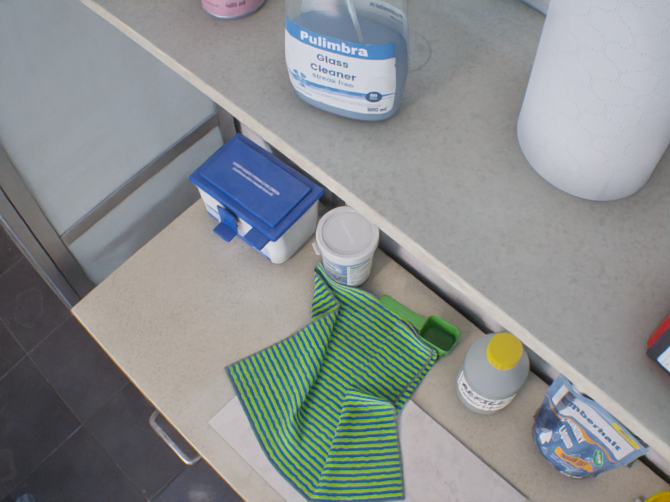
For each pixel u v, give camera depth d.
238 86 0.522
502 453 0.944
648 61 0.343
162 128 1.075
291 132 0.497
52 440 1.808
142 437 1.812
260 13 0.564
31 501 1.719
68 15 0.791
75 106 0.900
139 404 1.859
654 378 0.396
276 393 0.996
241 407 0.988
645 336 0.410
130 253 1.219
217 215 1.115
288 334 1.046
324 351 1.018
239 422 0.977
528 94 0.455
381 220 0.461
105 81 0.914
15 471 1.761
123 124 0.999
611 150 0.413
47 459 1.780
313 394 0.994
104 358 1.929
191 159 1.187
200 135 1.157
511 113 0.502
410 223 0.456
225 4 0.546
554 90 0.411
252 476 0.940
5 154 0.847
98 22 0.836
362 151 0.487
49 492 1.733
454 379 1.002
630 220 0.453
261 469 0.942
